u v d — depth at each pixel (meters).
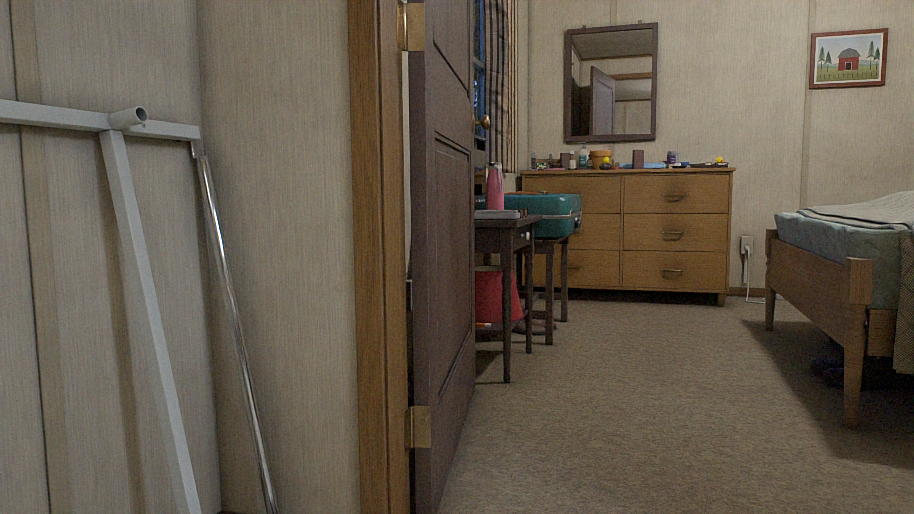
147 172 1.122
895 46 3.862
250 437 1.299
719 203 3.797
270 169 1.221
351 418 1.226
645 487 1.550
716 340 3.033
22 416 0.907
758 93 4.105
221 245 1.223
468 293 2.108
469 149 2.083
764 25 4.055
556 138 4.507
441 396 1.498
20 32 0.885
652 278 3.953
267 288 1.251
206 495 1.292
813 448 1.772
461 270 1.904
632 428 1.931
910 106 3.871
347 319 1.207
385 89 1.153
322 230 1.203
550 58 4.462
